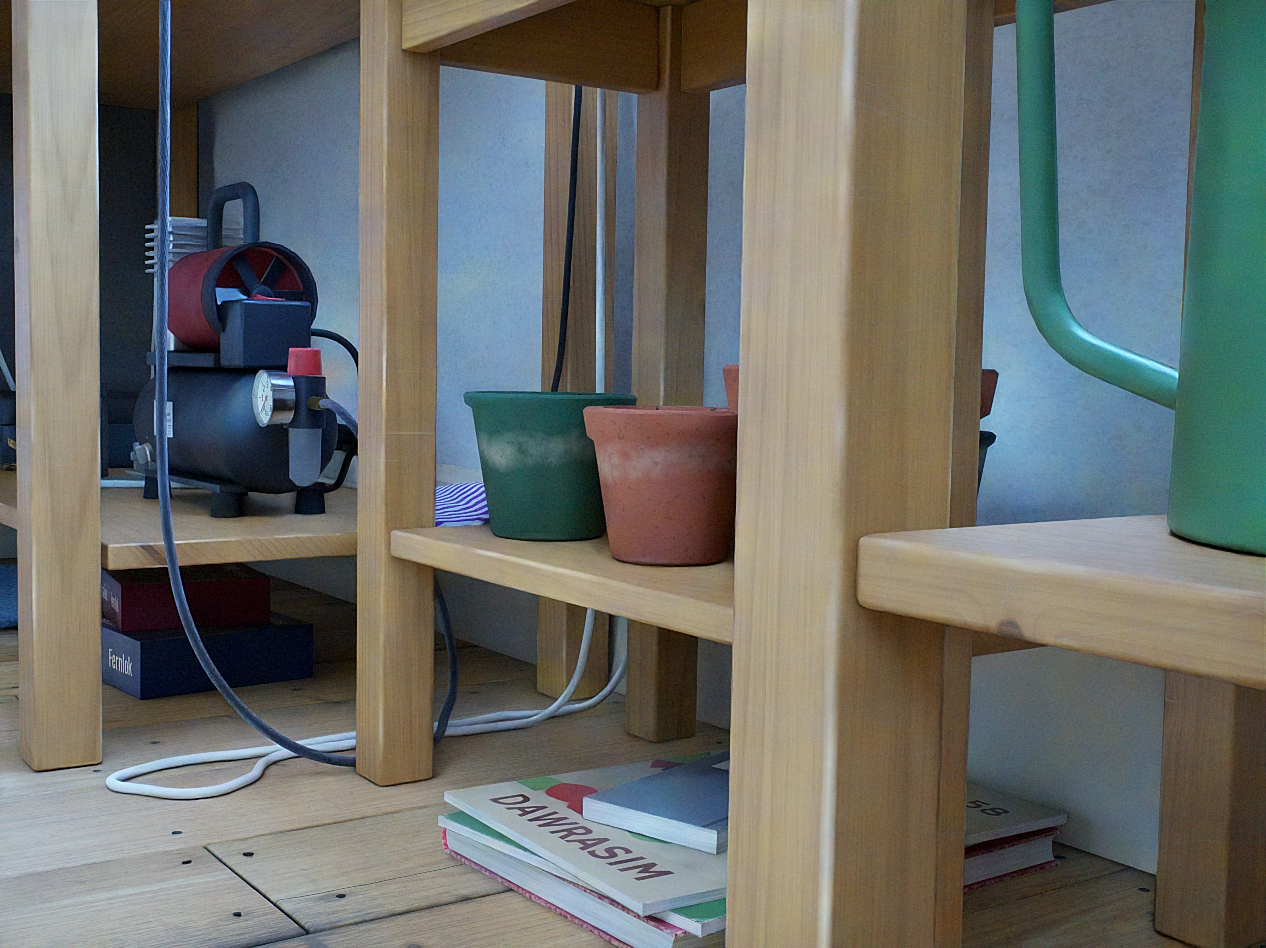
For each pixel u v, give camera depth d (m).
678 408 0.877
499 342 1.458
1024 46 0.443
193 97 1.928
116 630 1.259
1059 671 0.883
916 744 0.375
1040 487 0.917
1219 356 0.336
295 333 1.207
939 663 0.378
